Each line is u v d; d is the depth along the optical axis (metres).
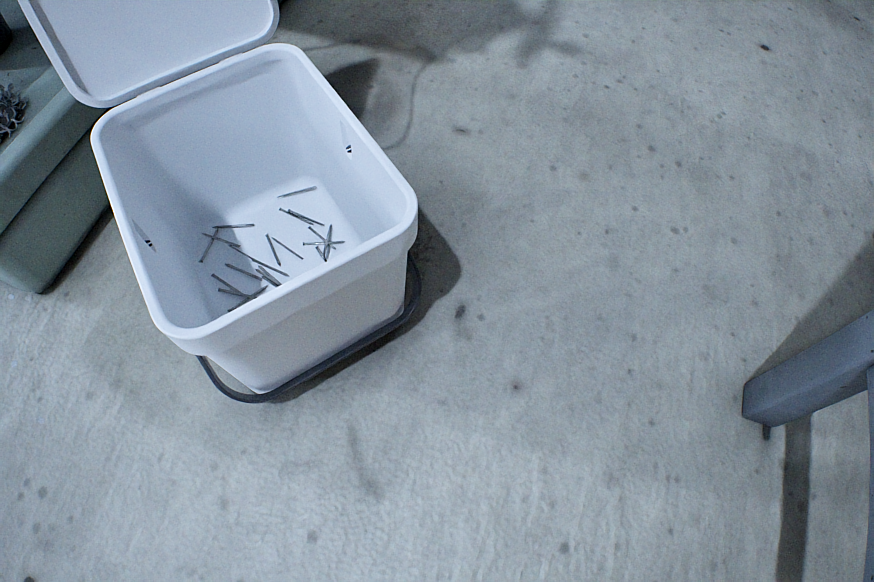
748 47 0.770
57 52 0.342
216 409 0.461
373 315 0.441
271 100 0.479
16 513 0.403
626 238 0.569
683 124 0.667
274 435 0.452
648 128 0.659
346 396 0.471
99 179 0.531
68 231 0.510
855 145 0.671
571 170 0.617
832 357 0.359
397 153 0.622
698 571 0.403
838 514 0.423
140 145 0.430
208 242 0.548
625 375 0.489
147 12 0.366
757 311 0.528
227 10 0.400
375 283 0.389
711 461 0.449
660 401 0.477
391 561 0.405
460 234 0.565
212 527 0.411
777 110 0.695
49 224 0.482
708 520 0.424
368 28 0.746
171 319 0.322
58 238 0.499
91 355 0.481
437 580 0.398
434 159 0.619
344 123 0.400
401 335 0.503
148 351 0.486
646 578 0.401
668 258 0.558
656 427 0.465
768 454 0.453
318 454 0.445
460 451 0.450
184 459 0.438
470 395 0.475
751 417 0.460
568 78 0.703
